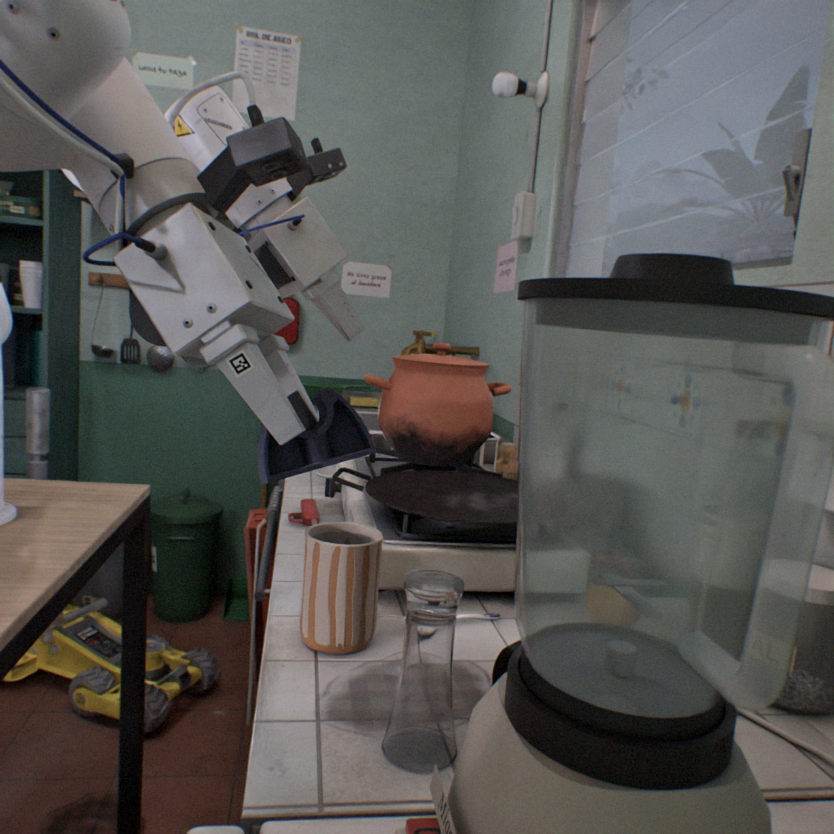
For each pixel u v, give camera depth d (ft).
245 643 8.178
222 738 6.330
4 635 2.076
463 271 8.492
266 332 1.655
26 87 1.156
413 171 9.125
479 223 7.825
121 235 1.268
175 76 8.509
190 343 1.417
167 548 8.385
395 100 8.956
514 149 6.615
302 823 1.531
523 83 5.765
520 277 6.192
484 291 7.426
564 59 5.398
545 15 5.755
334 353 9.324
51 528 3.032
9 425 7.711
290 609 2.721
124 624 3.892
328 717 2.006
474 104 8.429
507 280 6.567
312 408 1.644
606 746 1.021
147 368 8.974
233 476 9.356
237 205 2.369
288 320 1.685
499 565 2.935
